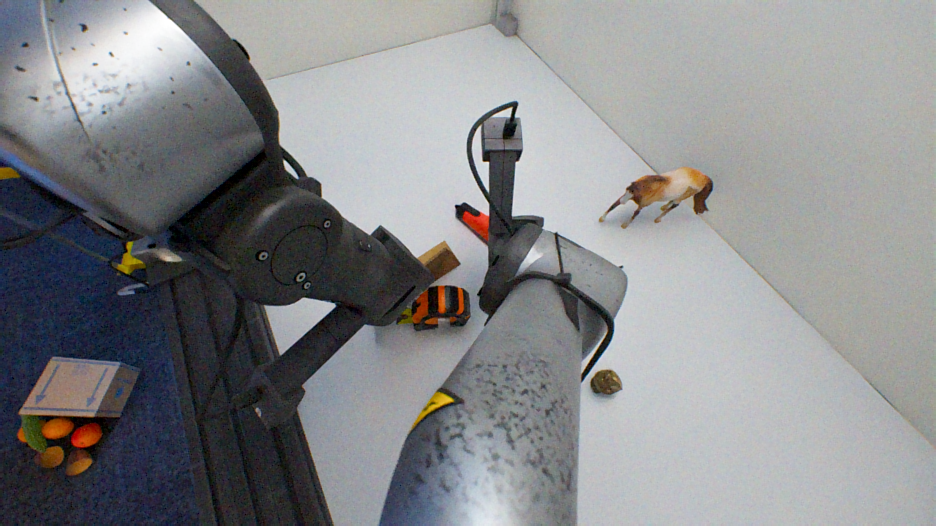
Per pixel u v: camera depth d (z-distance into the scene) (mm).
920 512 460
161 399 1264
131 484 1142
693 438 484
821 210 499
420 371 502
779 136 506
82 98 87
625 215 661
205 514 378
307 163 670
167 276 497
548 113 784
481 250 604
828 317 550
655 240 638
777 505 453
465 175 682
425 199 648
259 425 422
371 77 803
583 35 735
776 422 501
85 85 87
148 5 96
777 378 532
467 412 64
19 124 80
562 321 118
